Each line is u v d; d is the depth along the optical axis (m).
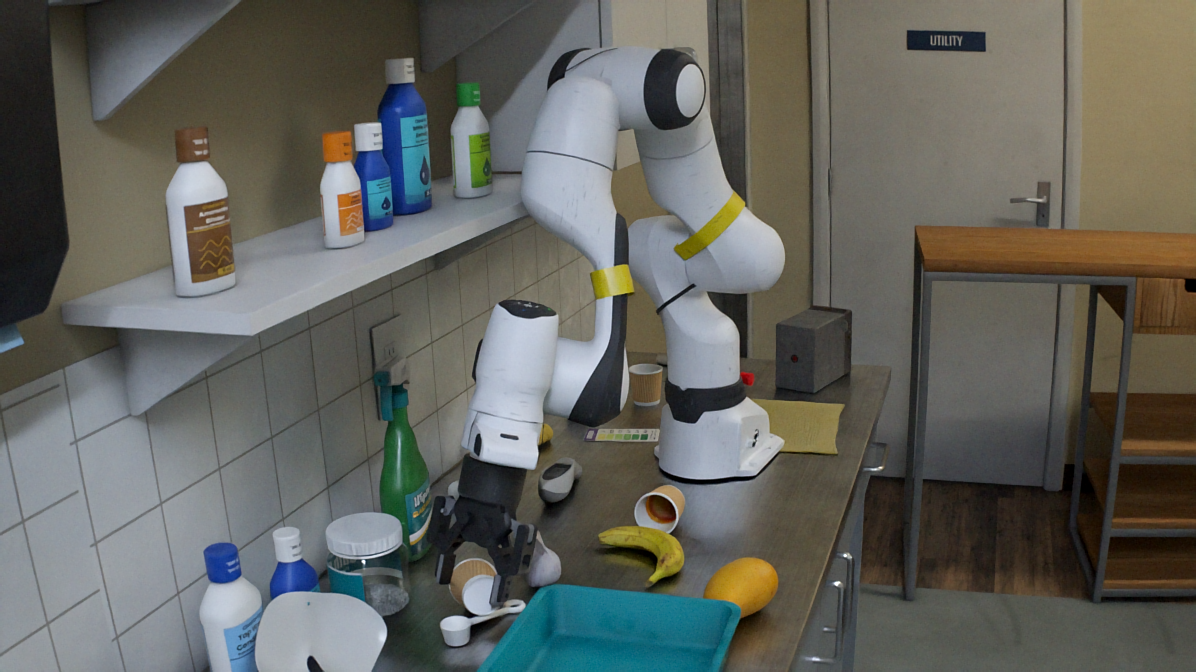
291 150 1.365
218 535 1.255
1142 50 3.340
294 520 1.406
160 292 1.030
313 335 1.432
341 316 1.494
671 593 1.399
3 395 0.936
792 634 1.285
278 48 1.319
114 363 1.080
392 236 1.257
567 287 2.287
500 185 1.629
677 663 1.230
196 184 0.979
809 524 1.574
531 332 1.293
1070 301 3.621
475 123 1.493
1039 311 3.680
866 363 3.929
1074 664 2.722
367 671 1.196
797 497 1.668
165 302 0.987
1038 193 3.577
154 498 1.146
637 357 2.408
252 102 1.280
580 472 1.761
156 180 1.130
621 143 1.742
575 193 1.372
